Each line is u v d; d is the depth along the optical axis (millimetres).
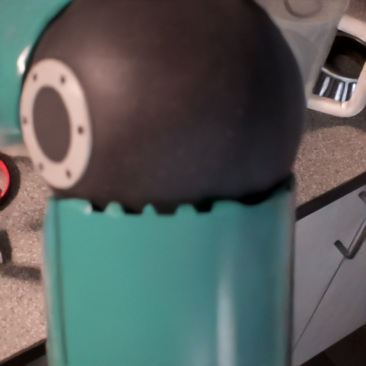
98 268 238
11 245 778
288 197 253
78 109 225
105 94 222
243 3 240
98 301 240
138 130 221
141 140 221
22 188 819
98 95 223
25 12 272
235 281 239
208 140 224
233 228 235
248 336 246
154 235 230
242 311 243
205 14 229
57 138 236
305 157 884
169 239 230
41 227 794
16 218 797
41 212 804
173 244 231
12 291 749
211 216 231
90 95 223
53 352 264
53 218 247
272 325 254
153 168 224
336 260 1162
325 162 883
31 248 778
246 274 241
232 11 236
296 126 247
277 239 249
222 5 236
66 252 244
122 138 222
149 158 223
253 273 243
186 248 232
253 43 233
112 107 222
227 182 232
